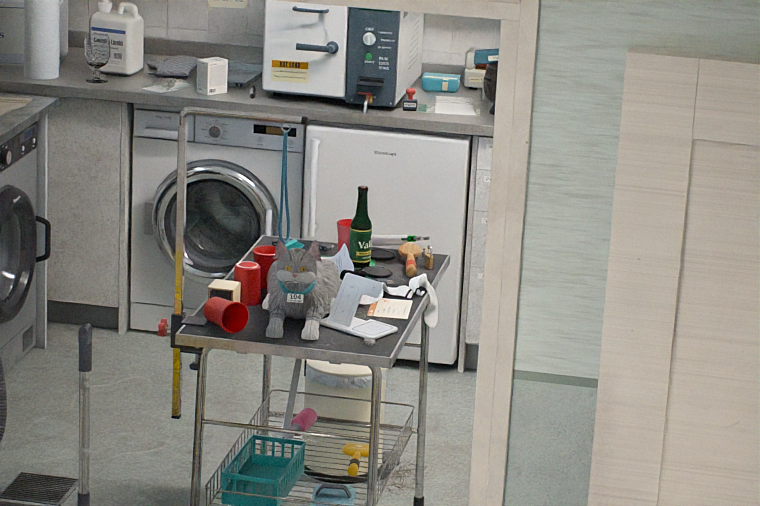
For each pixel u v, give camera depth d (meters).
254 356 7.570
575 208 3.364
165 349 7.593
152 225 7.558
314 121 7.376
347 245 6.088
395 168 7.302
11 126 6.883
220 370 7.422
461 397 7.292
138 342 7.647
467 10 3.302
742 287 3.209
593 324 3.413
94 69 7.633
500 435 3.483
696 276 3.220
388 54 7.260
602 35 3.278
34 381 7.237
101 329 7.757
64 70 7.667
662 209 3.188
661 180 3.176
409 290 5.848
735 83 3.111
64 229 7.641
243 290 5.685
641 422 3.289
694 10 3.242
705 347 3.248
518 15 3.289
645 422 3.288
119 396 7.146
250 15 7.898
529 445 3.491
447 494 6.517
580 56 3.294
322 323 5.569
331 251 6.188
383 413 6.585
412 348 7.478
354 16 7.244
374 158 7.306
